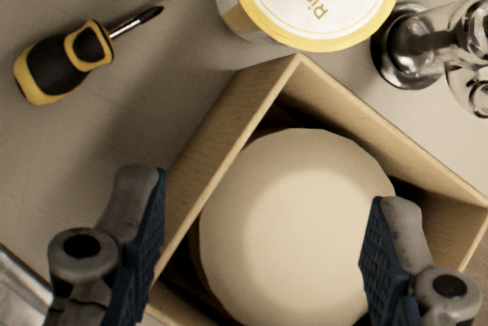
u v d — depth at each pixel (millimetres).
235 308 308
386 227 167
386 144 345
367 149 378
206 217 307
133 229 136
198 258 323
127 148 359
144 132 365
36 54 308
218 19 396
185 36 384
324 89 318
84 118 347
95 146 349
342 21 328
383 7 340
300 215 320
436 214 384
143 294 139
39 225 326
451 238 356
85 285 118
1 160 318
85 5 352
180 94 379
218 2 373
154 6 375
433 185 368
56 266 118
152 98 370
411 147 326
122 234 133
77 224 338
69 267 118
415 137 462
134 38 367
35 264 321
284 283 312
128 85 363
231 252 305
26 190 324
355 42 330
